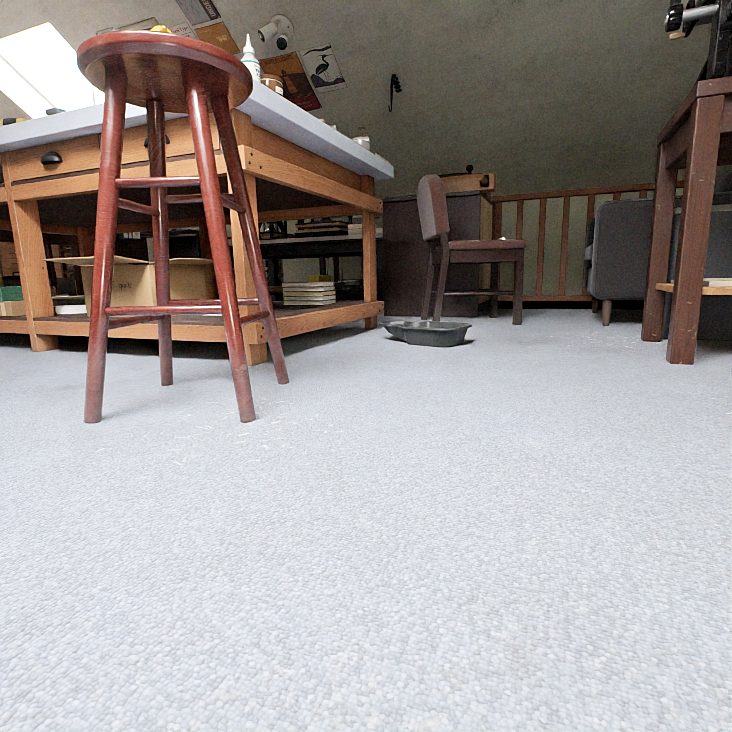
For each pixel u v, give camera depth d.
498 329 2.238
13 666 0.337
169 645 0.353
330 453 0.726
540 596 0.397
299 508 0.557
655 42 2.933
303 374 1.315
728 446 0.718
